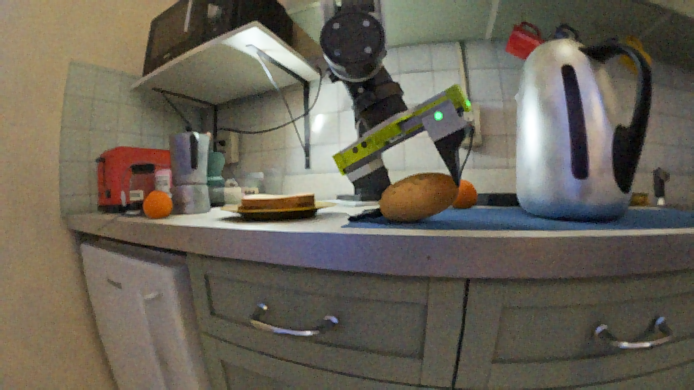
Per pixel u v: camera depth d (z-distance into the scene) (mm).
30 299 460
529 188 296
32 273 480
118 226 433
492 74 713
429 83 791
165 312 405
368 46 227
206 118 1140
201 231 335
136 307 450
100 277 519
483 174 741
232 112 1076
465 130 262
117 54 712
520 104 310
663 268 141
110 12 633
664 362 148
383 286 286
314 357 327
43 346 468
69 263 607
